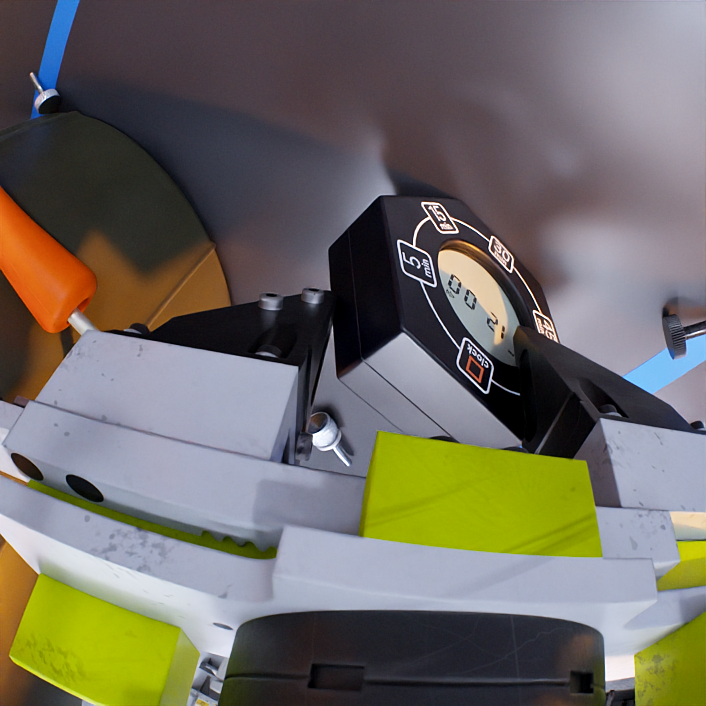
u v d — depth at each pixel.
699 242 0.132
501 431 0.119
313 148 0.170
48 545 0.053
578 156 0.135
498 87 0.130
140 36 0.152
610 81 0.112
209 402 0.072
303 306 0.121
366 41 0.134
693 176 0.118
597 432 0.078
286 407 0.074
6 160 0.136
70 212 0.147
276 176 0.184
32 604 0.062
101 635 0.062
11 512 0.052
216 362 0.079
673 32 0.088
